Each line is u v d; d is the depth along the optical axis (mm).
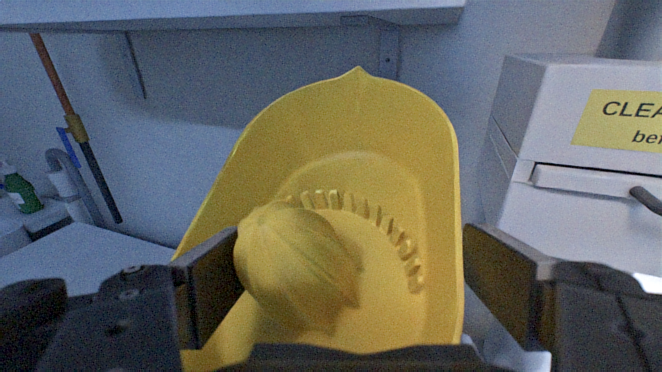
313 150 197
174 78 517
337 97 177
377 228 137
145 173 672
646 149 191
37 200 785
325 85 172
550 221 234
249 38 433
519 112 237
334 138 197
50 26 353
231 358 116
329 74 416
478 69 350
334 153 205
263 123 165
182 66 499
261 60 443
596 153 202
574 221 228
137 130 614
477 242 88
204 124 541
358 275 119
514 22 318
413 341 109
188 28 433
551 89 195
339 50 396
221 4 217
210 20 261
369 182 177
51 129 725
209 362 110
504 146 268
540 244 246
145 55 516
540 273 62
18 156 847
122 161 682
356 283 116
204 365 107
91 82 596
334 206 146
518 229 247
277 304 86
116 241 687
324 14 205
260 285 78
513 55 294
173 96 537
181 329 63
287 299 82
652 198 179
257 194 162
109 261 625
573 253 240
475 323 531
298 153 191
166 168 638
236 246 76
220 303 79
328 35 392
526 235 247
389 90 163
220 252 79
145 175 676
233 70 468
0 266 613
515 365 373
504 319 73
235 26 378
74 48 569
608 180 199
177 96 533
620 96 184
